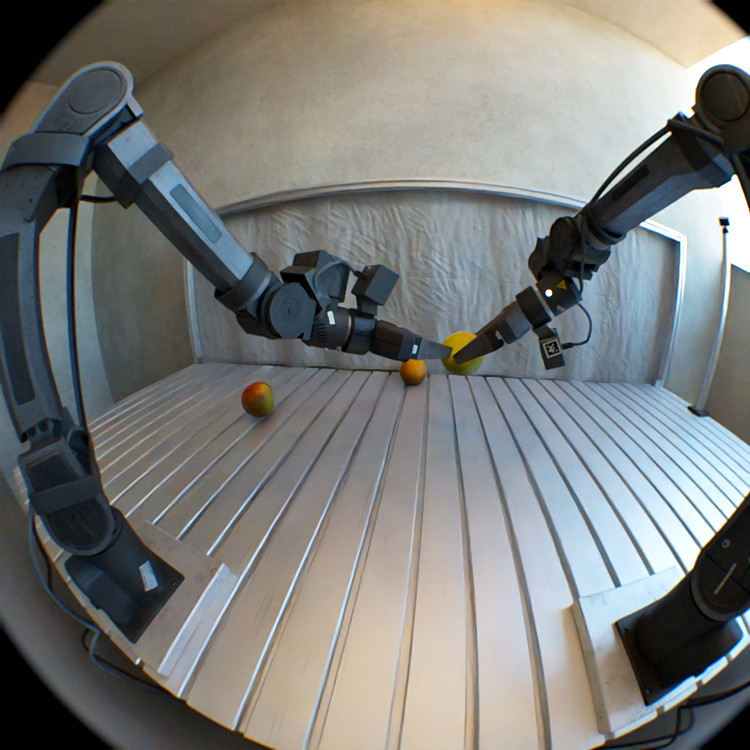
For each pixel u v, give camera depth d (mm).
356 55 531
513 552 251
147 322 937
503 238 663
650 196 143
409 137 661
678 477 292
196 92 545
